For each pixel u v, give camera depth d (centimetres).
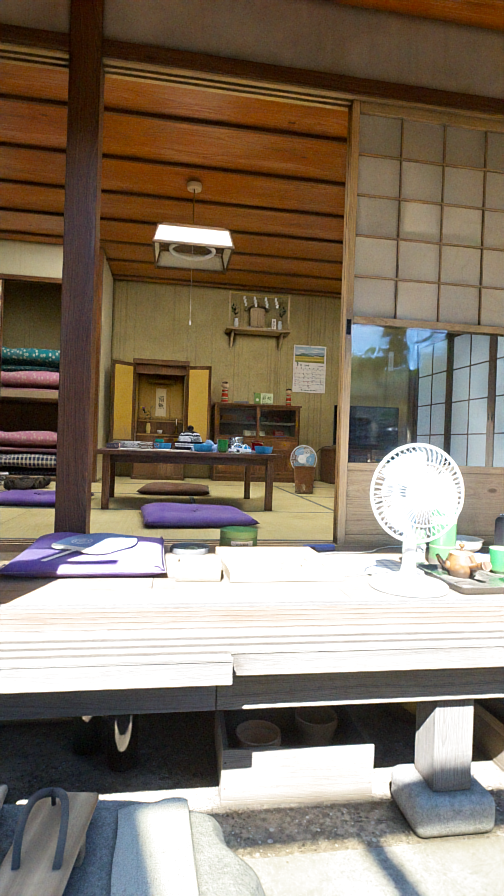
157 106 265.1
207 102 260.7
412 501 135.1
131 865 72.2
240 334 572.0
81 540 164.3
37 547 158.5
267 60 195.8
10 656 88.6
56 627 103.8
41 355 470.5
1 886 63.1
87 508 188.6
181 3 190.6
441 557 154.8
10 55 185.6
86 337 185.4
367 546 202.3
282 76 195.8
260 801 119.5
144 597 125.9
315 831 111.7
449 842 109.9
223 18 193.0
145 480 507.4
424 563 169.9
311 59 198.4
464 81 208.3
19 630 101.5
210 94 254.6
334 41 199.7
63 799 72.7
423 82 205.6
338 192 347.6
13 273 451.8
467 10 201.2
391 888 97.8
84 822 74.3
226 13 193.2
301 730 135.8
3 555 165.3
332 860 104.0
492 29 209.7
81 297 185.0
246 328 548.7
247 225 404.8
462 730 113.6
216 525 233.8
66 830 68.8
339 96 201.1
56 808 76.8
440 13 203.0
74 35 183.5
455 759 113.5
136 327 554.5
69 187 183.9
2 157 318.6
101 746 140.0
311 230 409.9
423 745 117.5
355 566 166.6
